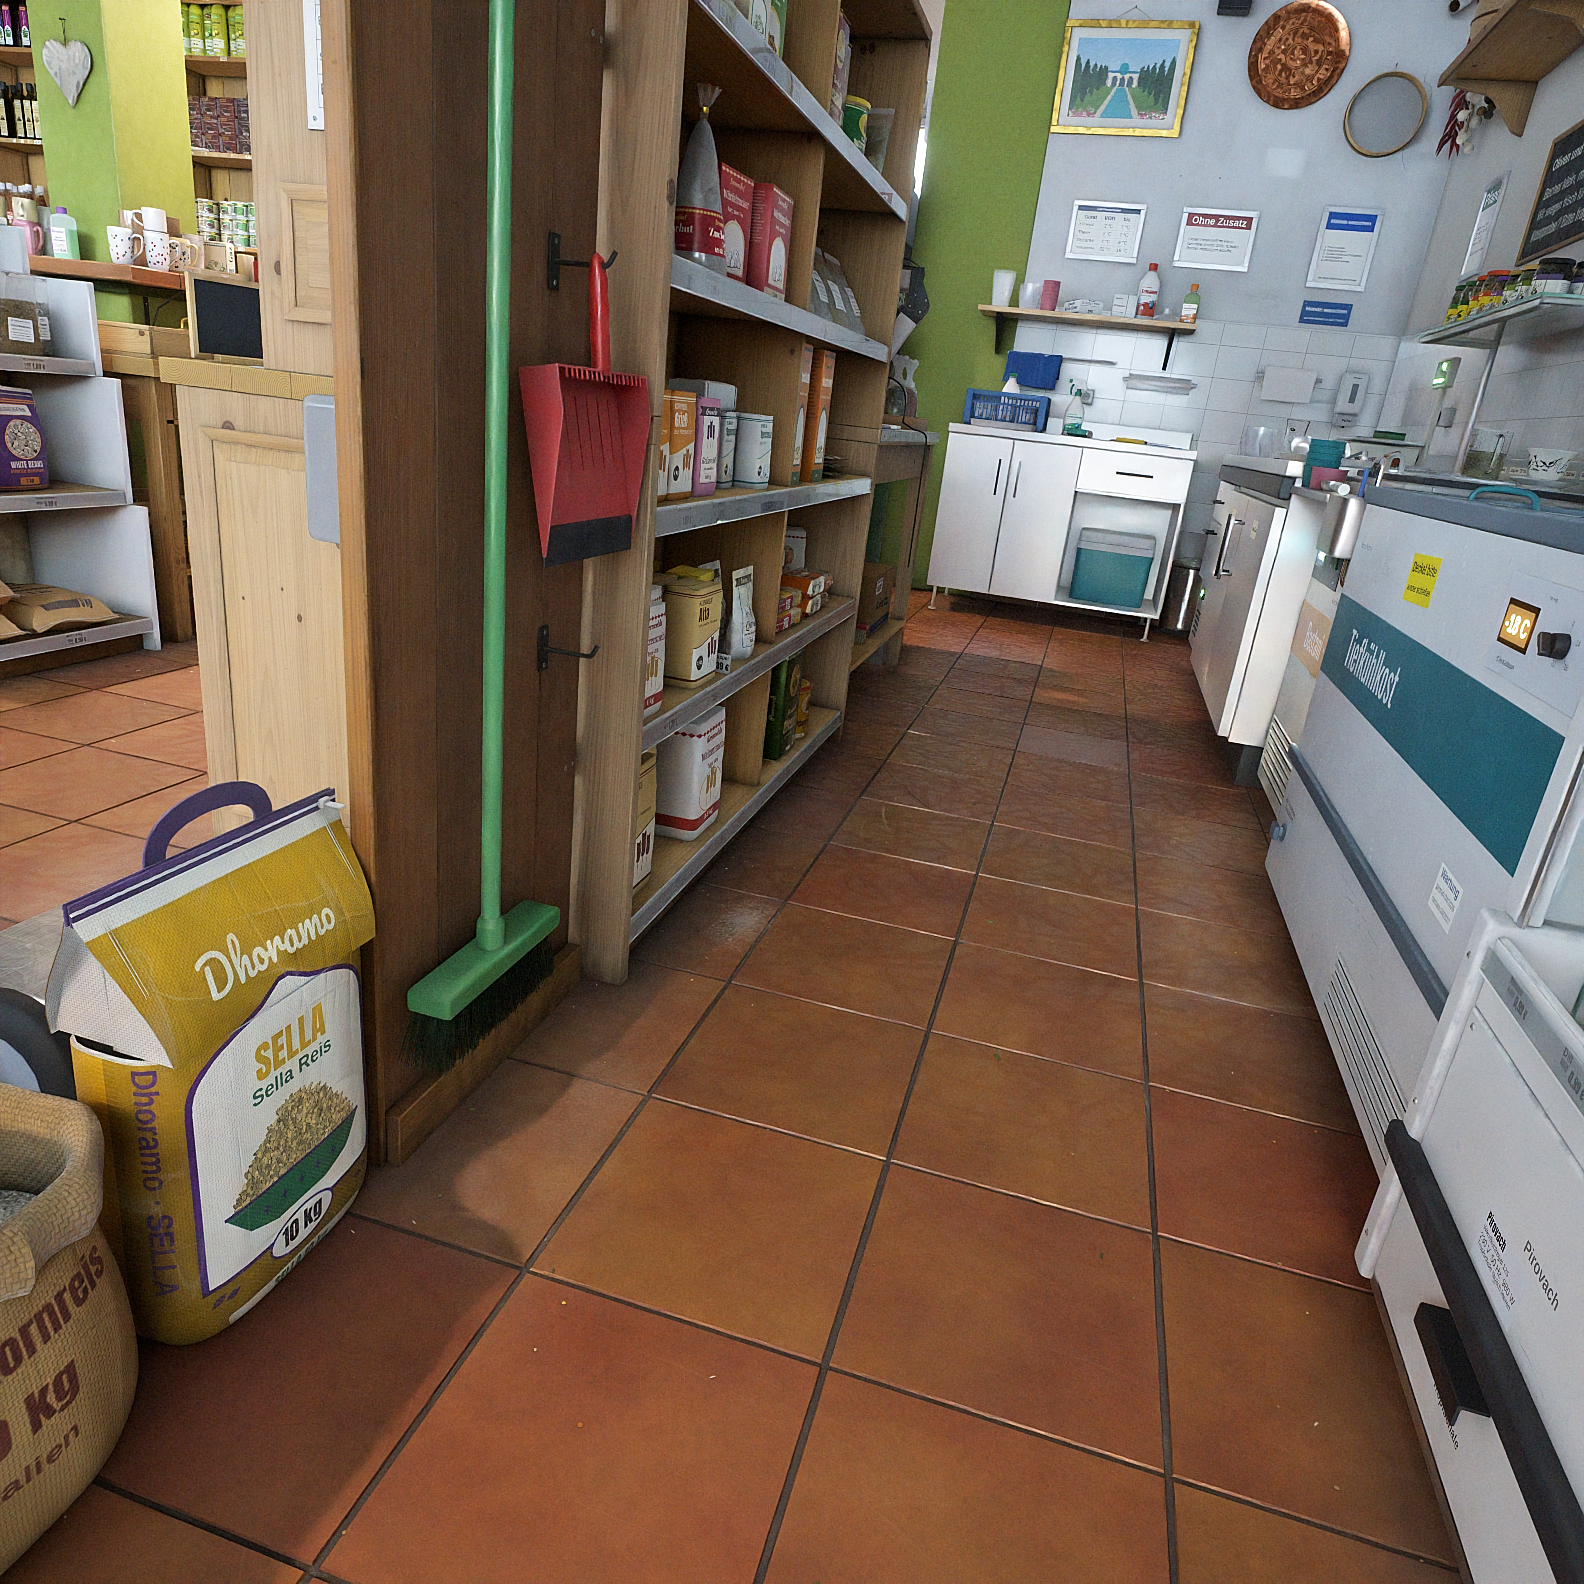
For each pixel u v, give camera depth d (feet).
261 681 5.575
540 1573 2.798
